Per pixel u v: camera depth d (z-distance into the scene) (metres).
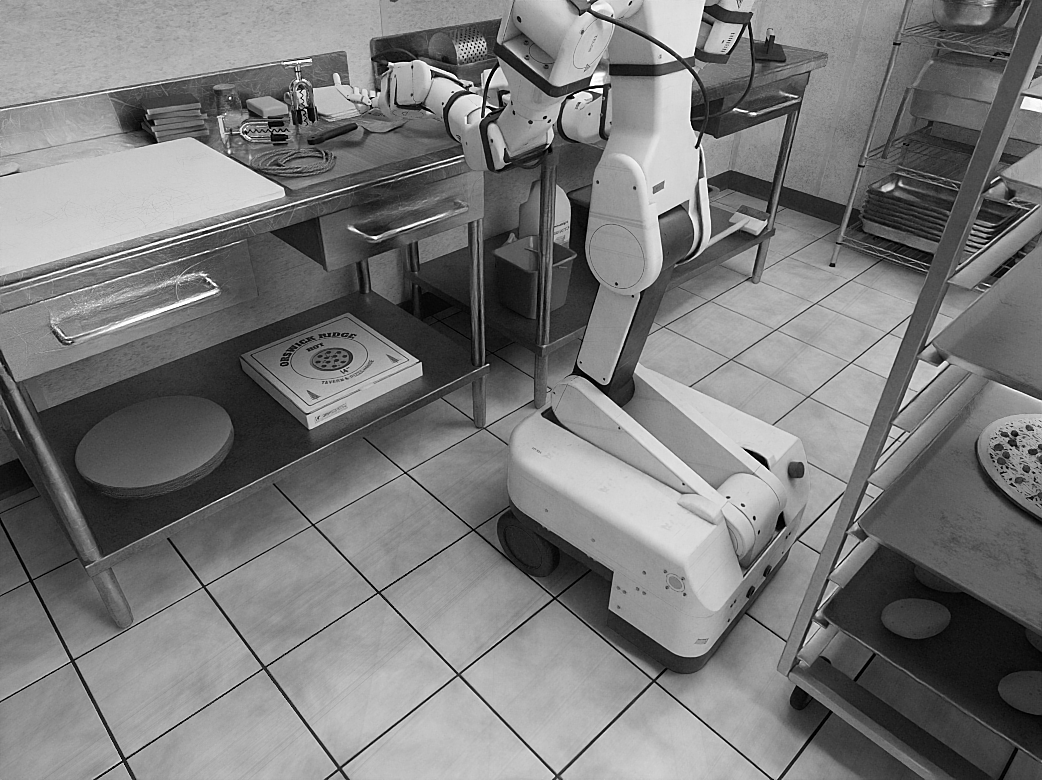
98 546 1.555
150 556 1.877
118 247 1.297
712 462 1.669
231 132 1.708
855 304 2.994
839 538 1.222
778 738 1.516
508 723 1.534
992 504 1.262
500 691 1.592
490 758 1.473
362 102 1.616
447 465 2.173
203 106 1.917
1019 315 1.095
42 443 1.369
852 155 3.461
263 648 1.667
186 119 1.761
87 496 1.710
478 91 1.734
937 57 2.750
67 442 1.862
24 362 1.261
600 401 1.621
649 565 1.477
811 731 1.529
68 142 1.741
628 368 1.647
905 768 1.469
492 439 2.272
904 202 2.999
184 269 1.386
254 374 2.066
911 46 3.099
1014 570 1.145
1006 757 1.489
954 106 2.721
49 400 2.009
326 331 2.212
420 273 2.612
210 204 1.425
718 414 1.772
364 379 2.016
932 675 1.253
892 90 3.222
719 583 1.478
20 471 2.035
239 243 1.439
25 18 1.607
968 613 1.357
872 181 3.442
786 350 2.707
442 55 2.125
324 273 2.450
